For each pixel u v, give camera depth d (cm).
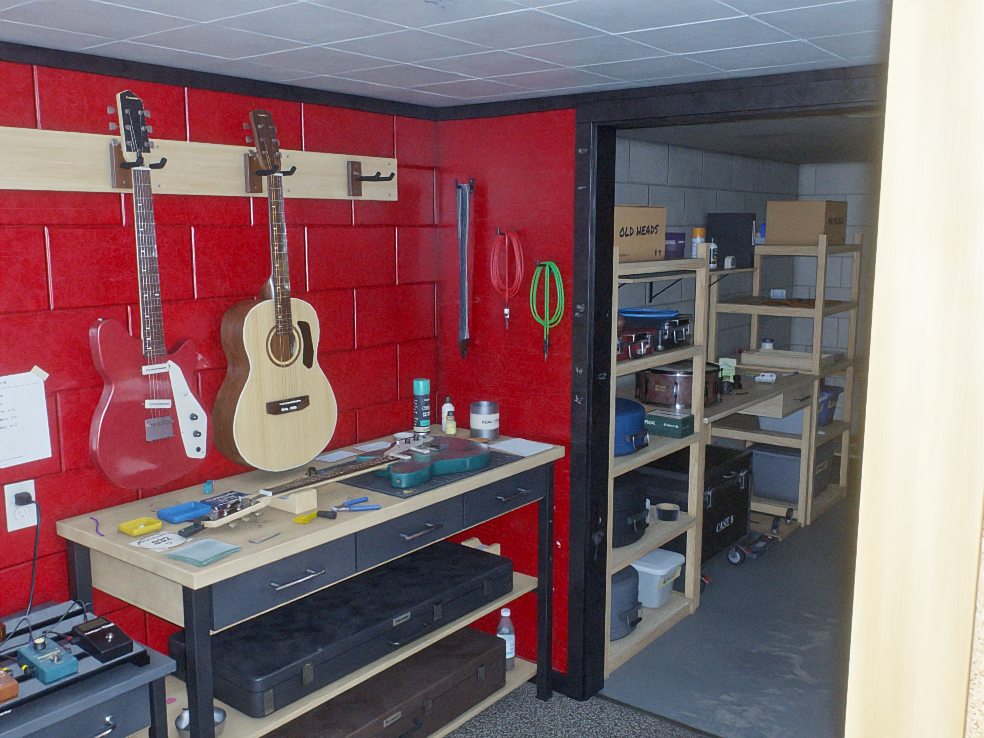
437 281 335.9
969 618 71.0
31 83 214.7
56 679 181.0
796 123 371.5
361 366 309.2
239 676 228.0
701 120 273.6
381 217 310.0
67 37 203.9
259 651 239.5
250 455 256.7
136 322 241.8
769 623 380.7
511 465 283.3
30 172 214.4
